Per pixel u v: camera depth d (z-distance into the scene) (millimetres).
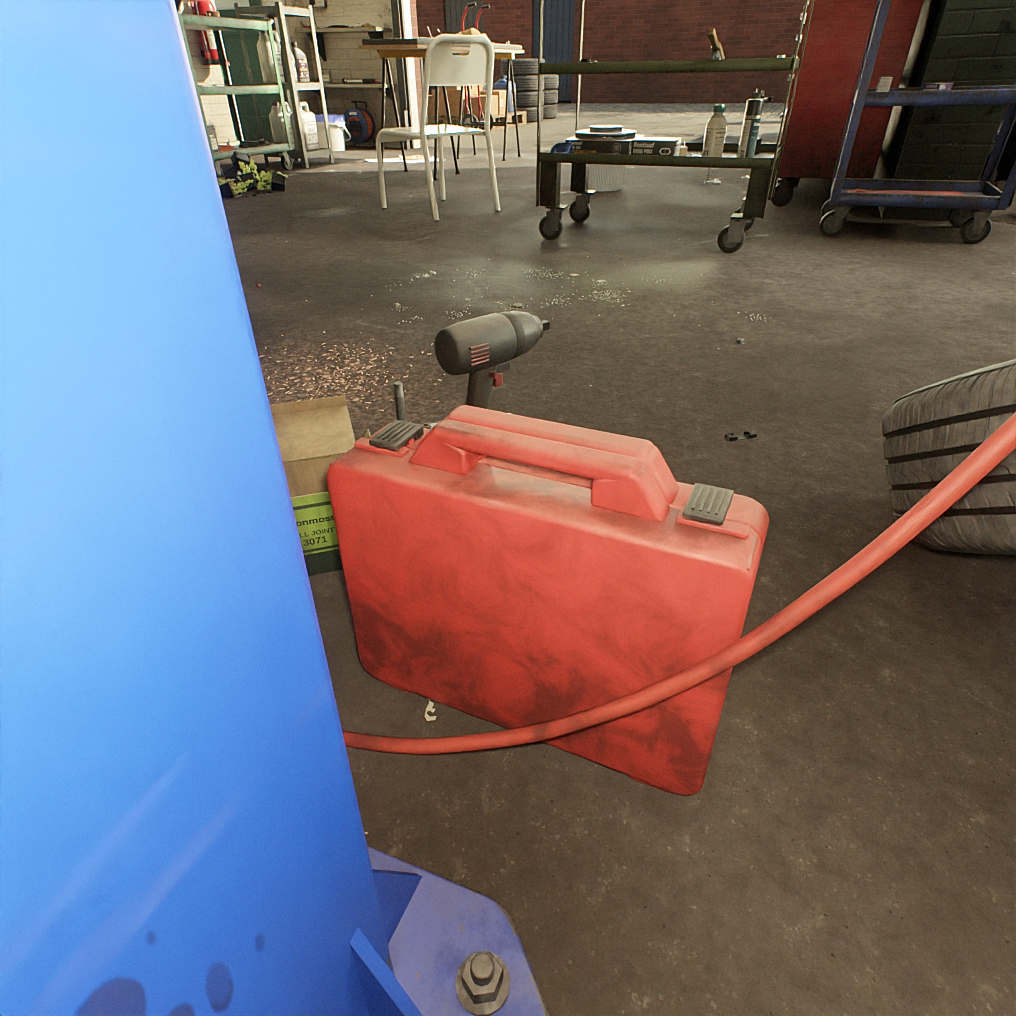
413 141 6189
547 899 577
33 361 139
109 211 148
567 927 559
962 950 546
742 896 579
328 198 3800
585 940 550
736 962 537
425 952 528
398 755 698
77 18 135
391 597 682
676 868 599
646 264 2469
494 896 579
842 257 2514
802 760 691
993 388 682
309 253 2653
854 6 2920
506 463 615
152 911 206
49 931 173
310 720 267
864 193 2673
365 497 622
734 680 781
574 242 2798
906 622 862
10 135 127
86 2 136
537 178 2685
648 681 586
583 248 2702
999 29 2684
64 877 173
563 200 3702
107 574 165
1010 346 1698
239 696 223
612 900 576
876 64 2987
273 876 266
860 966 536
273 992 286
